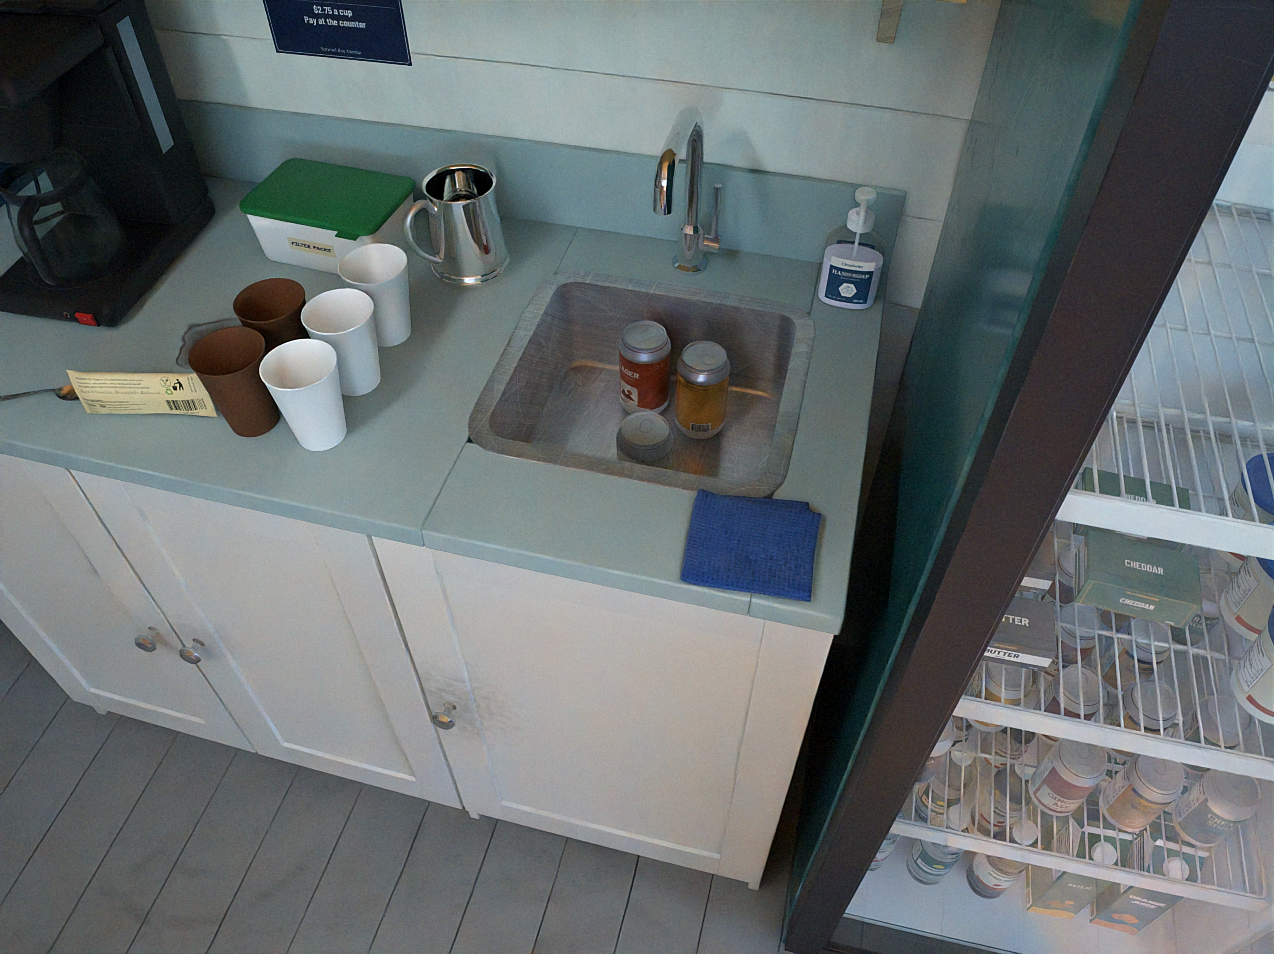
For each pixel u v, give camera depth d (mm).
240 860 1611
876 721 902
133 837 1634
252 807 1675
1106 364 521
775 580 903
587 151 1230
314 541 1067
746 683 1071
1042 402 551
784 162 1186
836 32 1053
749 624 970
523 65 1180
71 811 1663
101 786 1696
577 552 941
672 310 1232
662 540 951
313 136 1317
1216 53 391
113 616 1396
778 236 1251
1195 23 385
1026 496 609
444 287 1229
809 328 1171
